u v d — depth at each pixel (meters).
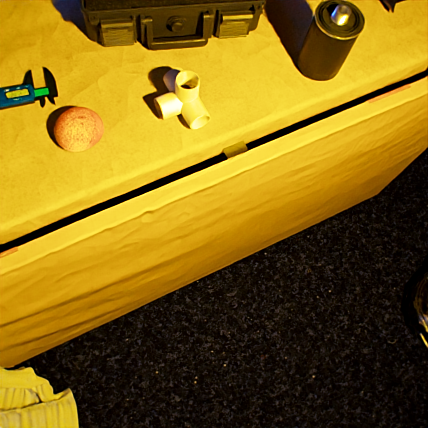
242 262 1.560
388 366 1.486
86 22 0.772
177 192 0.745
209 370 1.435
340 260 1.593
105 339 1.438
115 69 0.798
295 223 1.399
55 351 1.413
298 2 0.884
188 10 0.770
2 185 0.709
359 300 1.552
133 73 0.798
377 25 0.882
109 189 0.739
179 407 1.391
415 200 1.697
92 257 0.800
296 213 1.277
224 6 0.775
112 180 0.730
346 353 1.489
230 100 0.797
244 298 1.520
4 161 0.723
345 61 0.846
